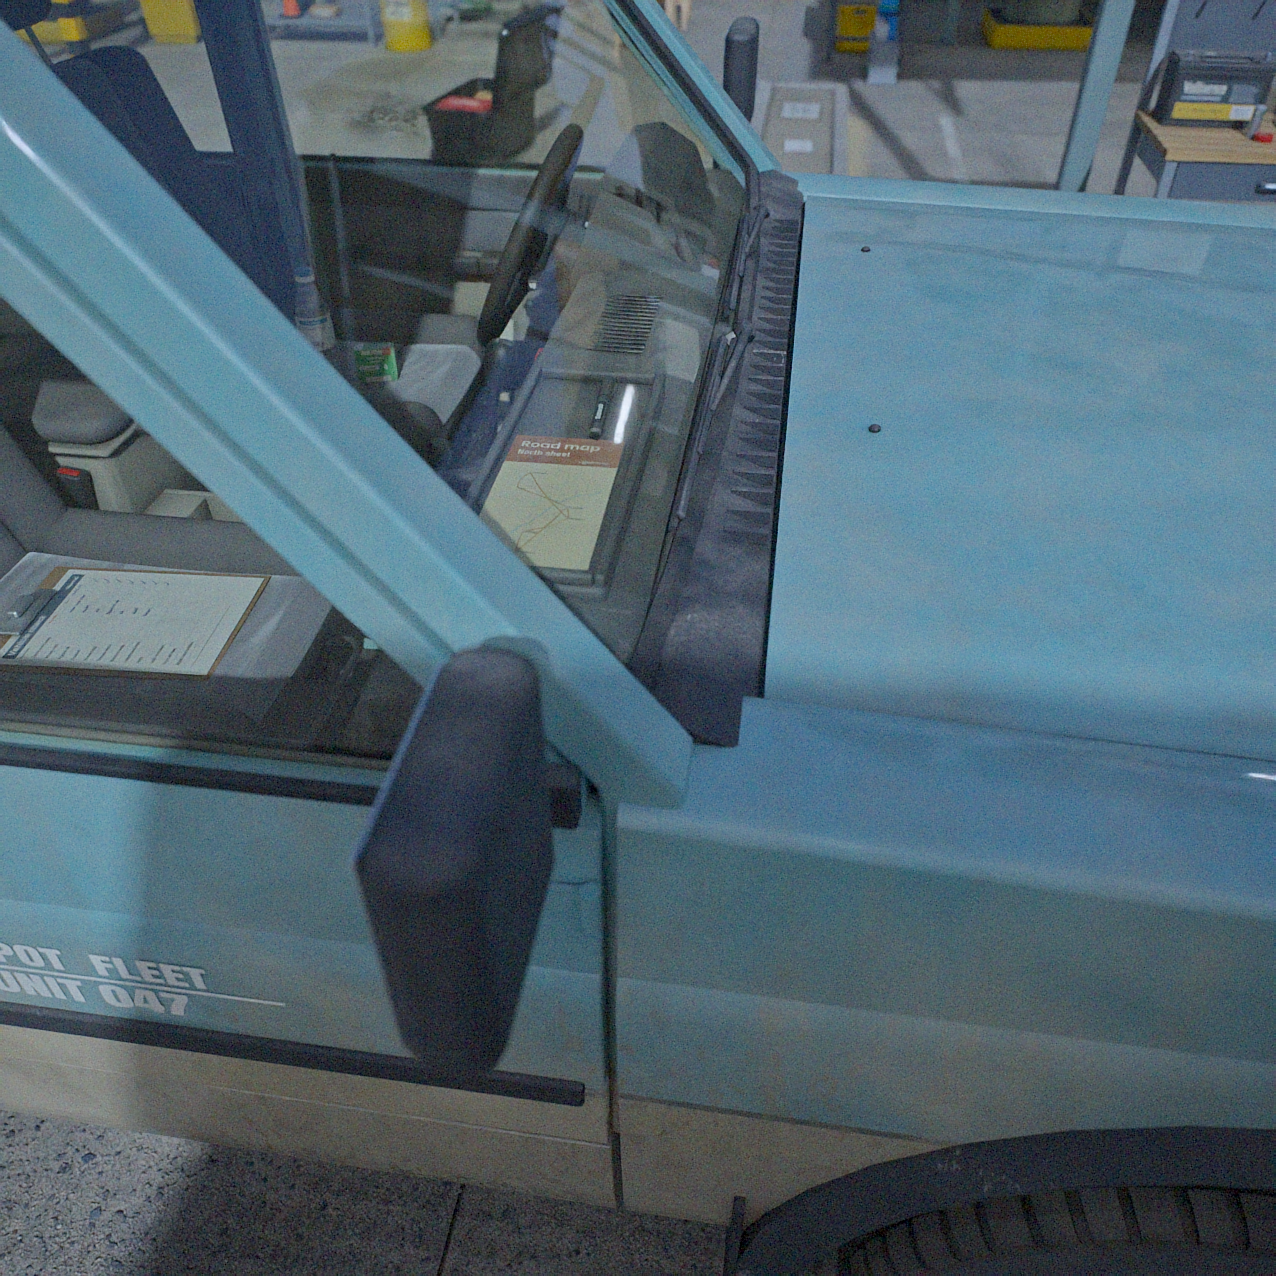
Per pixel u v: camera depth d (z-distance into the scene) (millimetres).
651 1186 1165
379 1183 1770
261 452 690
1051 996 845
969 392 1262
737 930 857
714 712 881
